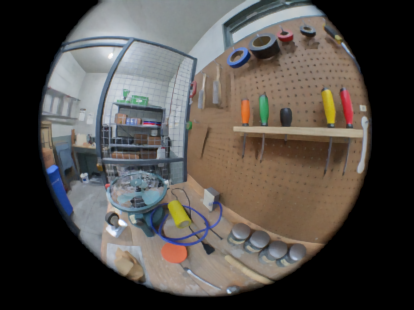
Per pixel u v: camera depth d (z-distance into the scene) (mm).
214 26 499
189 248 114
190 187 576
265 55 171
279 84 177
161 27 475
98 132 267
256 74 239
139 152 1513
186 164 689
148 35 539
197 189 520
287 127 132
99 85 841
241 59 236
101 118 285
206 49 587
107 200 499
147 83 1693
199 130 488
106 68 761
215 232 203
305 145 119
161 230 175
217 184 369
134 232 105
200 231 197
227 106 358
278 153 183
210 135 442
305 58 77
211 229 217
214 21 459
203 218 283
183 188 547
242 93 295
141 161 467
